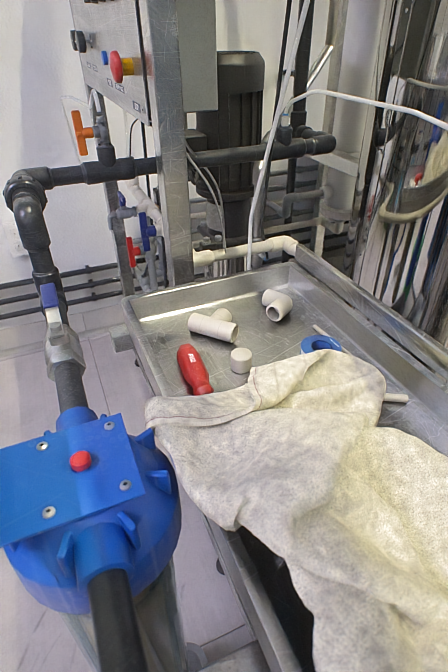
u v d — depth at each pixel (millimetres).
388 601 272
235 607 966
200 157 736
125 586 285
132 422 1413
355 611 259
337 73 1331
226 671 340
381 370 568
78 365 474
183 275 734
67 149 1418
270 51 1503
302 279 707
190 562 1046
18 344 1719
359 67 1157
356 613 259
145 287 1339
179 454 365
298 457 322
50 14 1223
